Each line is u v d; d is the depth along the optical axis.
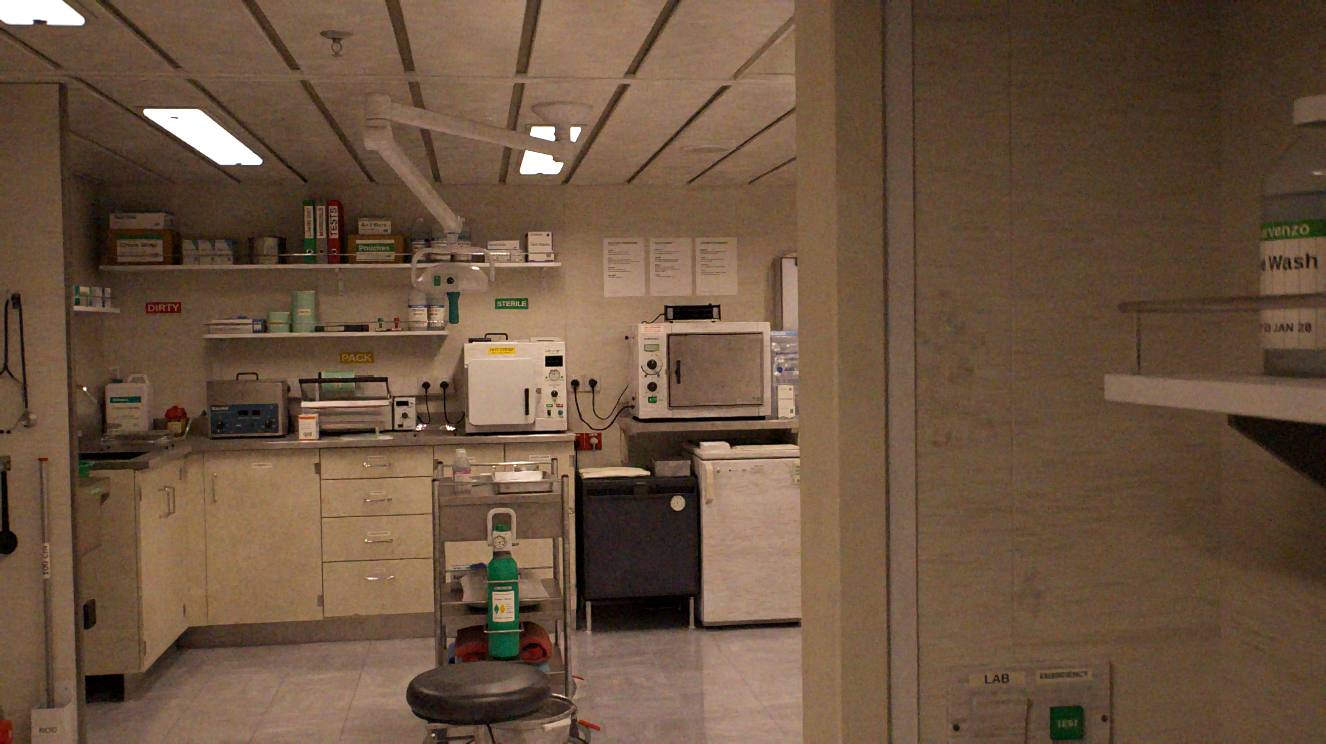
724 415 6.171
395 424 6.240
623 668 5.382
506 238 6.496
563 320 6.549
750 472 6.003
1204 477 1.140
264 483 5.801
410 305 6.267
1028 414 1.115
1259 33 1.074
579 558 6.255
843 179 1.073
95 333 6.114
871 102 1.075
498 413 5.911
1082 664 1.119
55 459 3.743
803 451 1.185
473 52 3.386
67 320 3.734
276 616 5.826
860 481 1.083
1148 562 1.135
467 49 3.349
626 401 6.606
